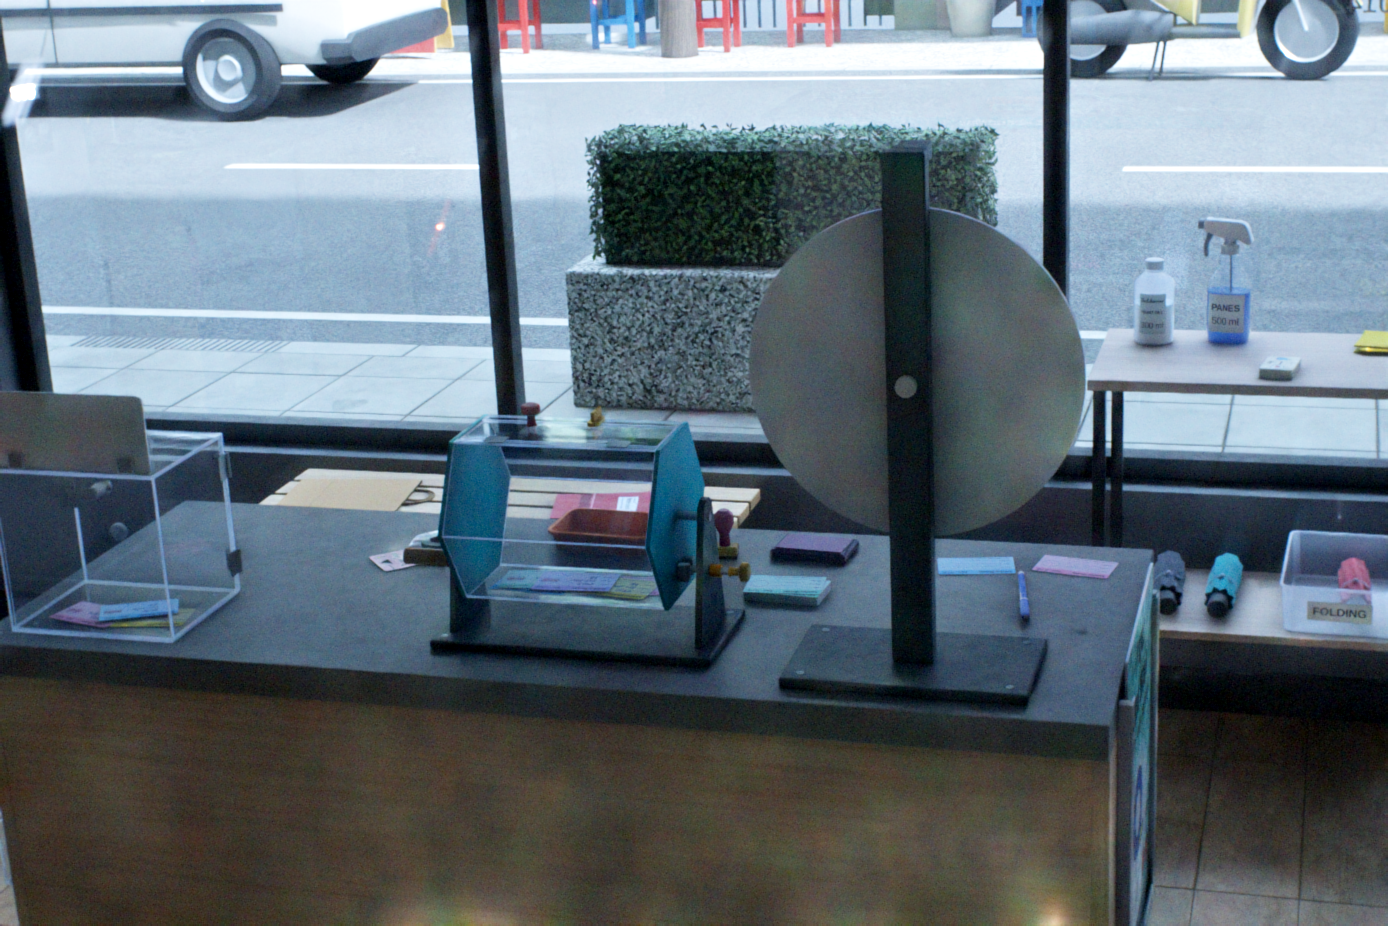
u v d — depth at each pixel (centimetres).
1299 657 422.4
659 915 238.1
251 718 245.4
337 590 262.1
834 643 235.9
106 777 253.6
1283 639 383.7
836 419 228.0
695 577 260.5
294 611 256.1
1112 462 414.8
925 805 225.1
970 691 222.2
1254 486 420.6
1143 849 254.2
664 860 235.8
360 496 445.9
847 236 221.8
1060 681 226.3
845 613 247.2
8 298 488.5
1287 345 392.6
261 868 251.3
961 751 222.1
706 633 238.1
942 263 219.8
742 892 234.3
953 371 222.9
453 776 240.2
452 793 240.9
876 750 224.8
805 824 229.7
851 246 222.0
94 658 247.5
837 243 222.3
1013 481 224.7
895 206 215.6
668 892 236.9
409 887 246.3
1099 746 216.4
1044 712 219.2
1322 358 383.3
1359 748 411.4
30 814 258.4
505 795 239.0
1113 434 413.1
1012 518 430.2
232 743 247.1
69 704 251.9
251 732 246.0
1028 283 218.0
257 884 252.1
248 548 278.2
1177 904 359.4
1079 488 424.5
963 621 243.3
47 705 252.8
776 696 226.1
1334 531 413.0
